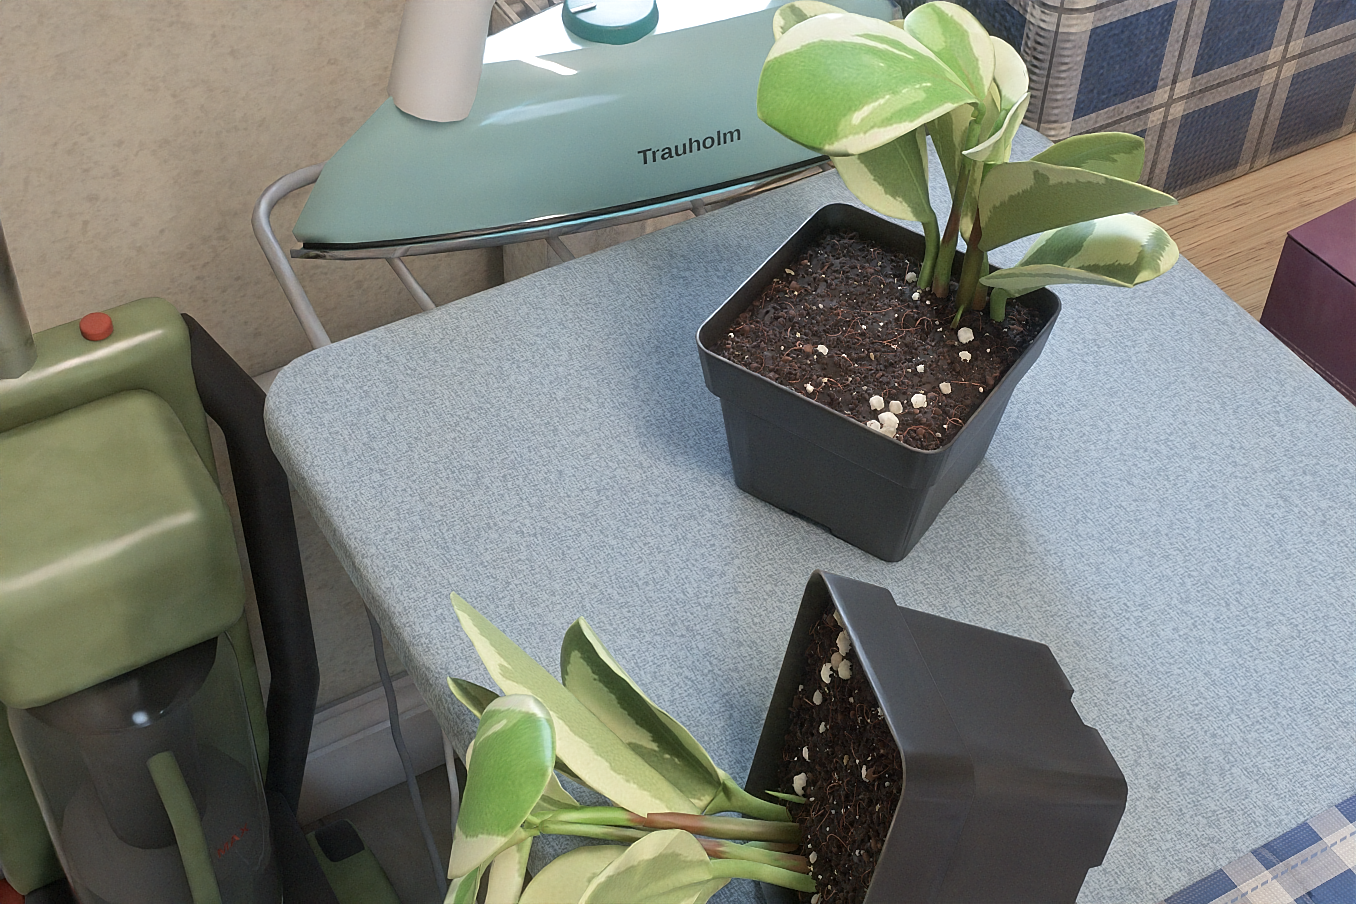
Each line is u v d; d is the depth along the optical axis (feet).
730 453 2.394
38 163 3.751
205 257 4.100
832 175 2.874
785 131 2.048
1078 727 1.867
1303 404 2.569
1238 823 2.117
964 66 2.135
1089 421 2.535
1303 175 3.543
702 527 2.389
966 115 2.226
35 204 3.806
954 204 2.240
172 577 3.491
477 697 2.032
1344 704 2.232
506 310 2.650
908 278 2.382
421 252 2.808
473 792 1.726
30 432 3.575
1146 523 2.415
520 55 2.734
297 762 4.694
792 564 2.352
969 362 2.285
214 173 3.975
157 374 3.721
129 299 4.069
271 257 2.806
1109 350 2.630
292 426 2.494
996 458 2.484
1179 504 2.439
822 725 1.941
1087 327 2.660
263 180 4.049
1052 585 2.342
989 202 2.174
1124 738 2.190
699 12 2.819
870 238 2.441
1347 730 2.207
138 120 3.804
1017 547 2.382
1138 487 2.457
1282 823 2.118
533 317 2.641
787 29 2.204
